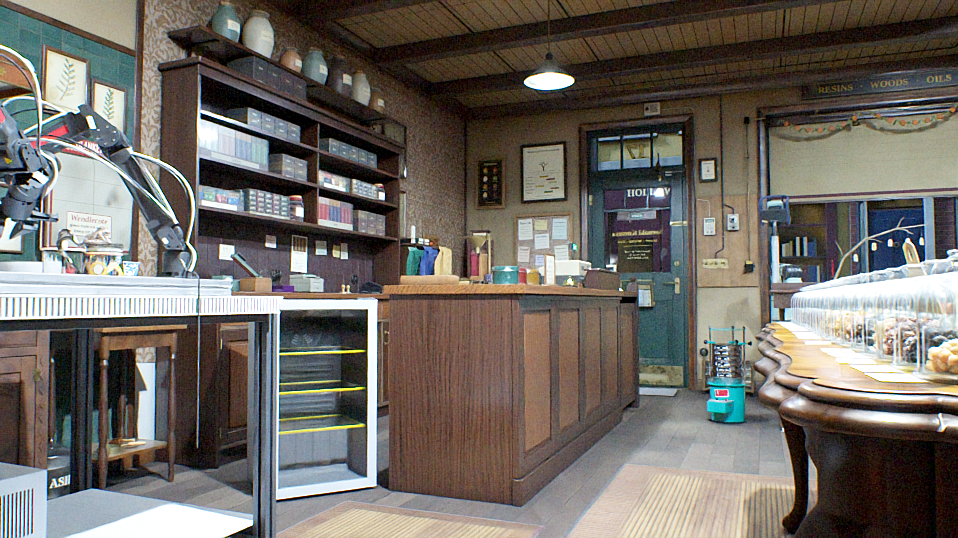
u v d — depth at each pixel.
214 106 4.041
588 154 7.069
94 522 1.884
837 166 6.278
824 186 6.314
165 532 1.809
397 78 6.132
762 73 6.307
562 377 3.487
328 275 5.087
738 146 6.476
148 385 3.603
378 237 5.304
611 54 5.831
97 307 1.383
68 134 1.601
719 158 6.538
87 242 1.766
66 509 1.999
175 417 3.220
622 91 6.832
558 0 4.765
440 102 6.926
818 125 6.369
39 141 1.460
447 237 7.092
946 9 4.868
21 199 1.434
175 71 3.665
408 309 3.069
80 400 2.201
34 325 1.301
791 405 0.664
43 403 2.503
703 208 6.558
